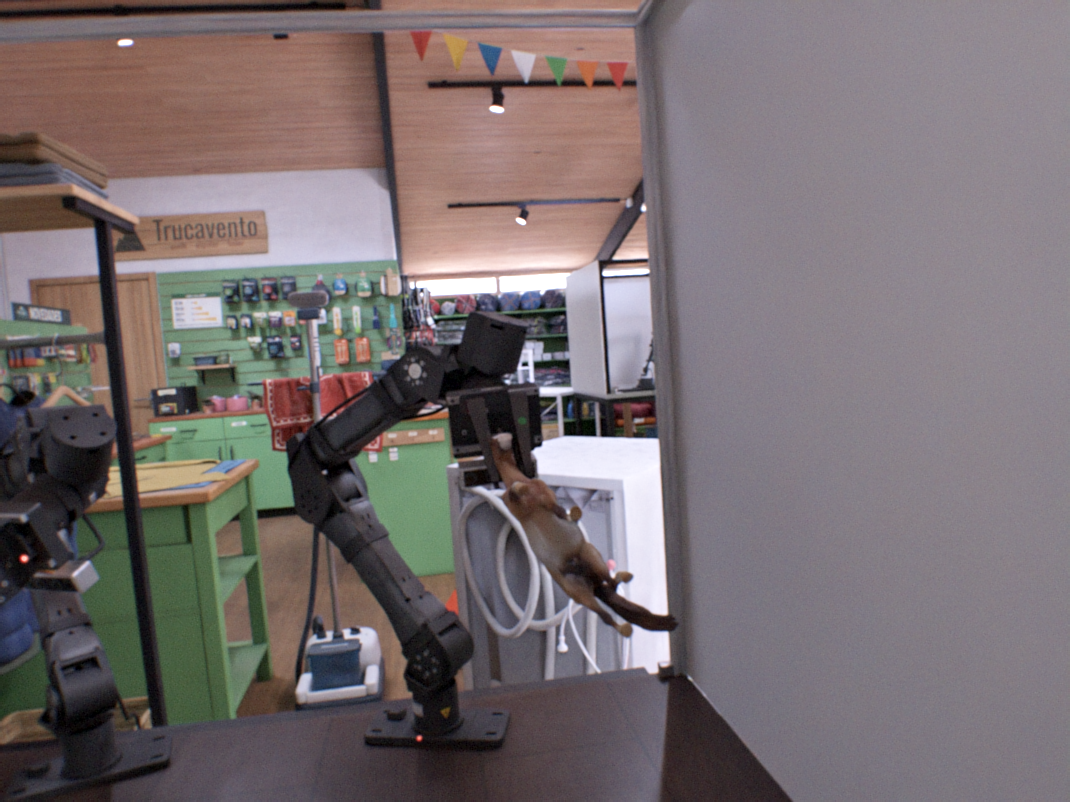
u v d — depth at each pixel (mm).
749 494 760
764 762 767
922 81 450
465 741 856
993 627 427
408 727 892
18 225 1641
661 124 933
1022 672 406
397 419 858
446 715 873
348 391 2466
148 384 5687
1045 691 389
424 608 877
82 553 1957
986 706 436
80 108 4644
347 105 4986
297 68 4532
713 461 852
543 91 5080
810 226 600
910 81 462
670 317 961
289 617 3229
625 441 2277
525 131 5577
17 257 5470
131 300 5627
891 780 539
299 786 793
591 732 869
